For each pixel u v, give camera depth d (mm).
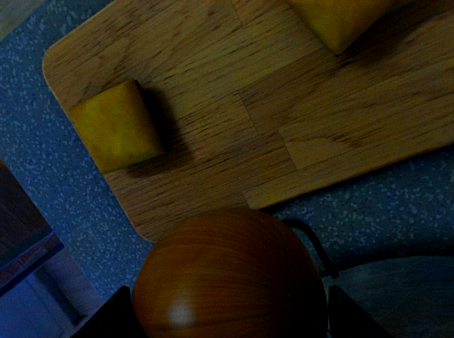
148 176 345
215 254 105
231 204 331
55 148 387
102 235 413
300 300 111
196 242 110
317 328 115
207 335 96
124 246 409
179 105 311
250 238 111
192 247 109
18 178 416
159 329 101
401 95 262
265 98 289
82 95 334
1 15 1391
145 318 105
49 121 377
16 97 378
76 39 316
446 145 266
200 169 327
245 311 98
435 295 252
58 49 324
